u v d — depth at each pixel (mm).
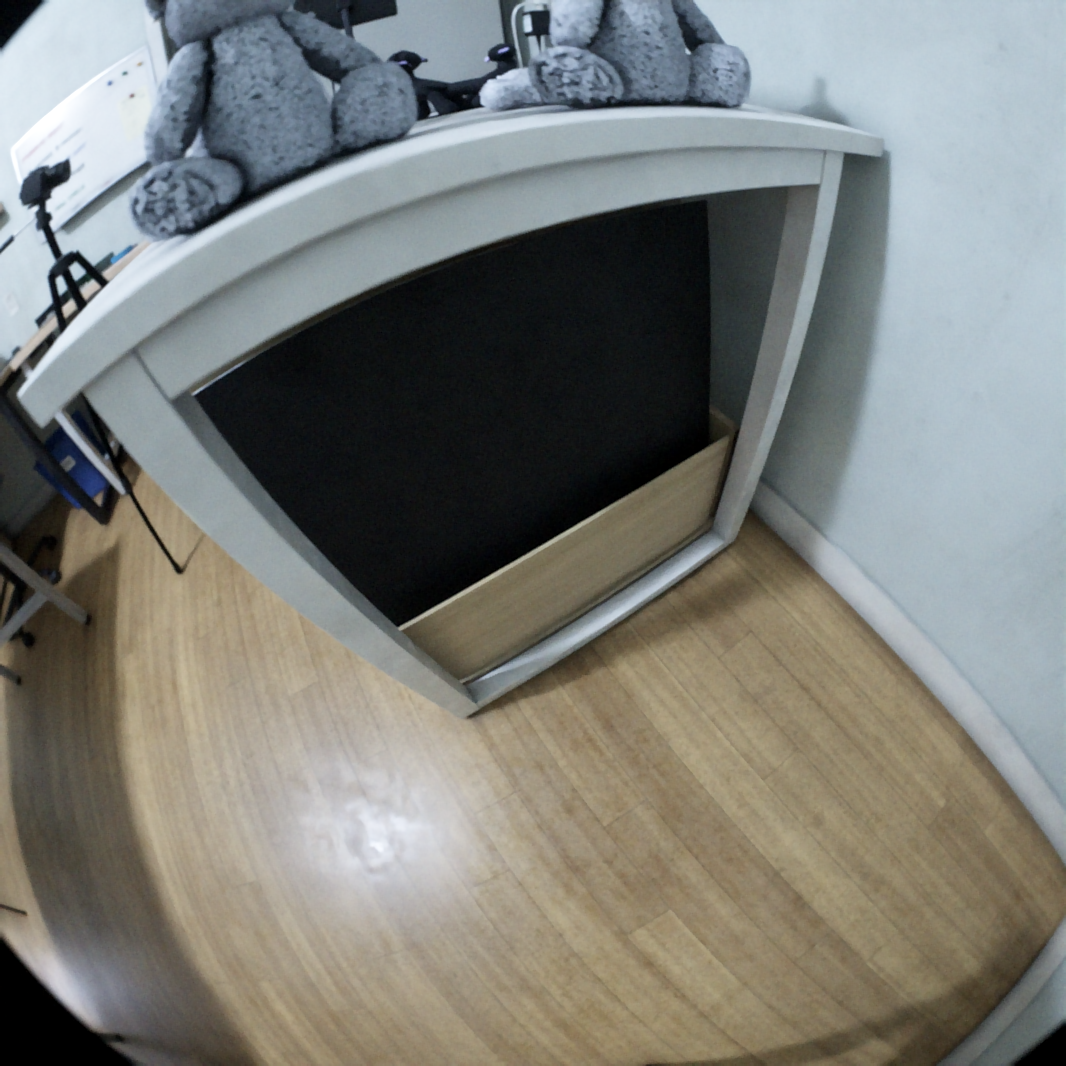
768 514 882
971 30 121
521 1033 324
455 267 351
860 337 512
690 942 431
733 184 278
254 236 141
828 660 706
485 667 700
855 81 286
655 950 428
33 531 1107
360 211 163
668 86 249
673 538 792
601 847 554
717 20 346
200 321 155
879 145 305
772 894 464
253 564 263
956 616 539
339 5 323
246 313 169
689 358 573
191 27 79
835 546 747
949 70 184
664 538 767
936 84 210
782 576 824
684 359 569
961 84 185
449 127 246
